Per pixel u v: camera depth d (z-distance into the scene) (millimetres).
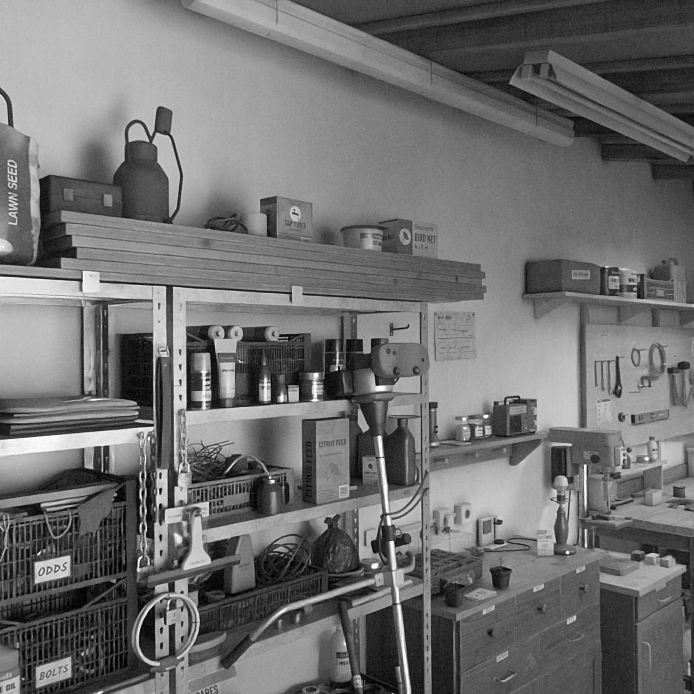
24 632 1819
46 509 1734
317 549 2507
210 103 2411
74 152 2087
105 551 1884
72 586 1744
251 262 2019
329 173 2784
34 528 1701
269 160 2581
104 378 2110
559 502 3321
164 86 2292
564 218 4020
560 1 2153
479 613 2662
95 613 1901
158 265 1822
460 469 3339
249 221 2115
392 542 2202
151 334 2042
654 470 4554
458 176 3351
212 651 1968
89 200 1813
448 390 3283
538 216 3832
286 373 2208
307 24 2214
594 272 3769
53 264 1677
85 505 1769
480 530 3396
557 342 3954
